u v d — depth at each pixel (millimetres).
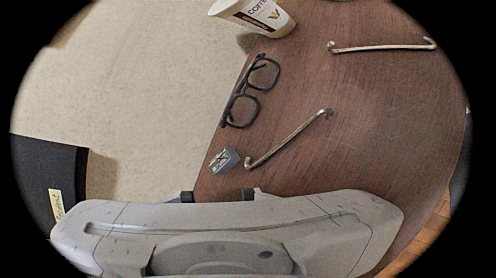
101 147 271
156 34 256
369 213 88
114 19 200
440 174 102
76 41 181
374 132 159
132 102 280
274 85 261
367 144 162
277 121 245
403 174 130
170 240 66
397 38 138
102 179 283
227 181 286
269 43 287
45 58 158
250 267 64
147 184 339
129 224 87
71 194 213
